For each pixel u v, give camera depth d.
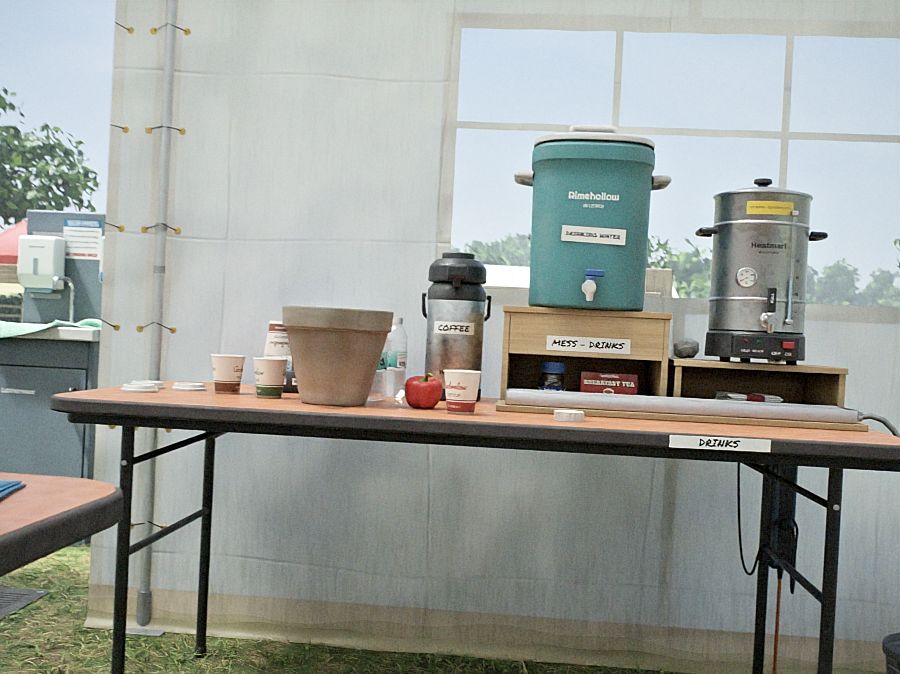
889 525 2.641
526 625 2.726
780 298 2.240
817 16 2.644
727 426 2.073
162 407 1.952
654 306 2.688
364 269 2.759
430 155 2.740
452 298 2.412
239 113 2.789
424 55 2.742
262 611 2.790
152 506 2.813
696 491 2.684
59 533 0.811
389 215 2.750
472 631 2.739
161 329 2.809
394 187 2.747
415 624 2.753
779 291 2.239
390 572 2.760
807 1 2.648
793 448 1.848
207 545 2.599
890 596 2.642
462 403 2.025
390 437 1.973
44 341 3.778
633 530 2.699
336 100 2.760
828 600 1.934
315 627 2.778
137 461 2.073
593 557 2.709
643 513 2.696
